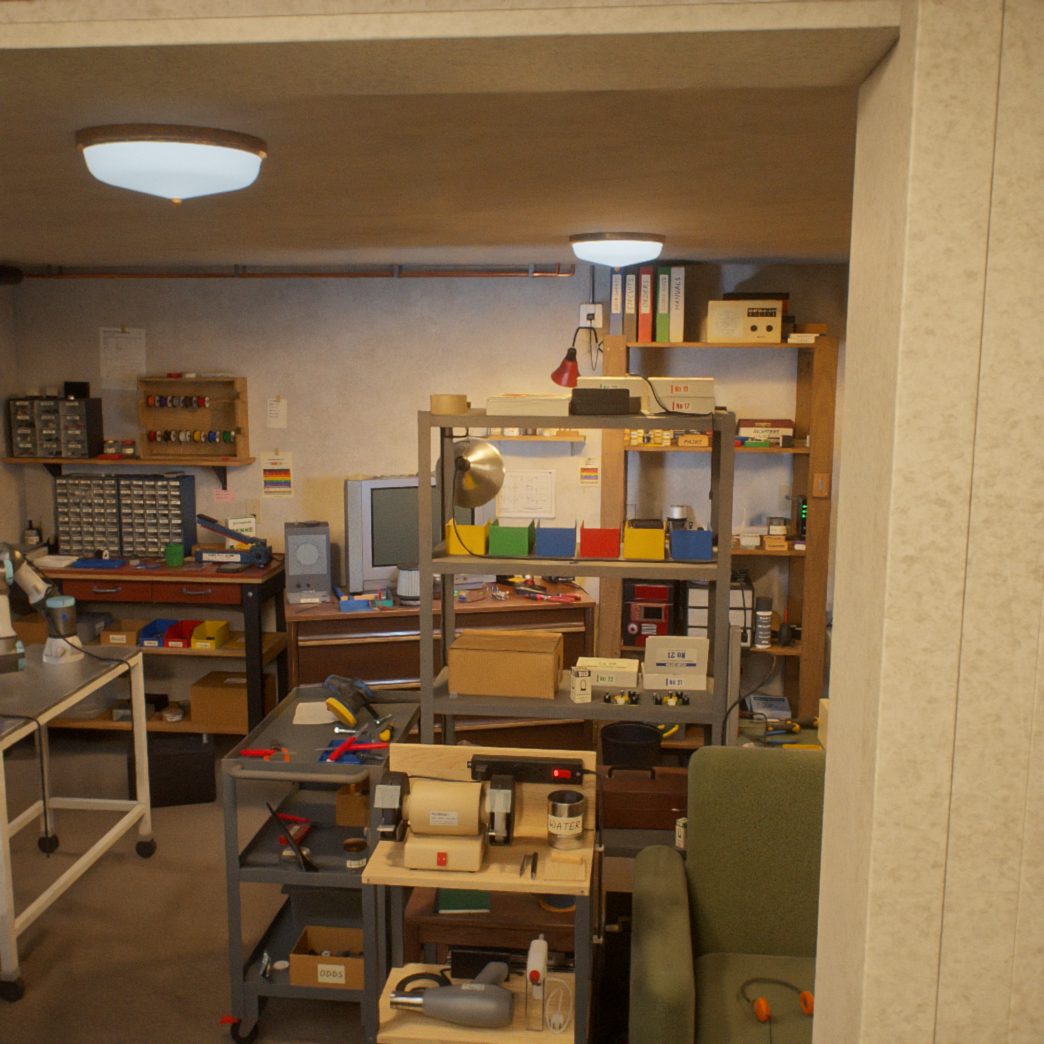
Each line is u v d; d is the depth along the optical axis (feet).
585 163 6.874
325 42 1.770
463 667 10.137
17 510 17.352
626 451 16.486
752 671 16.805
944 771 1.685
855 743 1.959
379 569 15.124
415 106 5.214
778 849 8.987
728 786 9.026
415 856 7.360
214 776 14.982
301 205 9.075
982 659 1.652
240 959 9.586
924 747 1.682
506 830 7.315
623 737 15.351
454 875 7.308
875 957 1.742
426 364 16.594
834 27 1.680
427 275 15.976
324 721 10.531
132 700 12.551
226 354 16.888
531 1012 7.744
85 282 16.941
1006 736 1.667
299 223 10.482
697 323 16.091
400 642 14.601
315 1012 10.333
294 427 16.954
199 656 17.699
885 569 1.655
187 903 12.322
